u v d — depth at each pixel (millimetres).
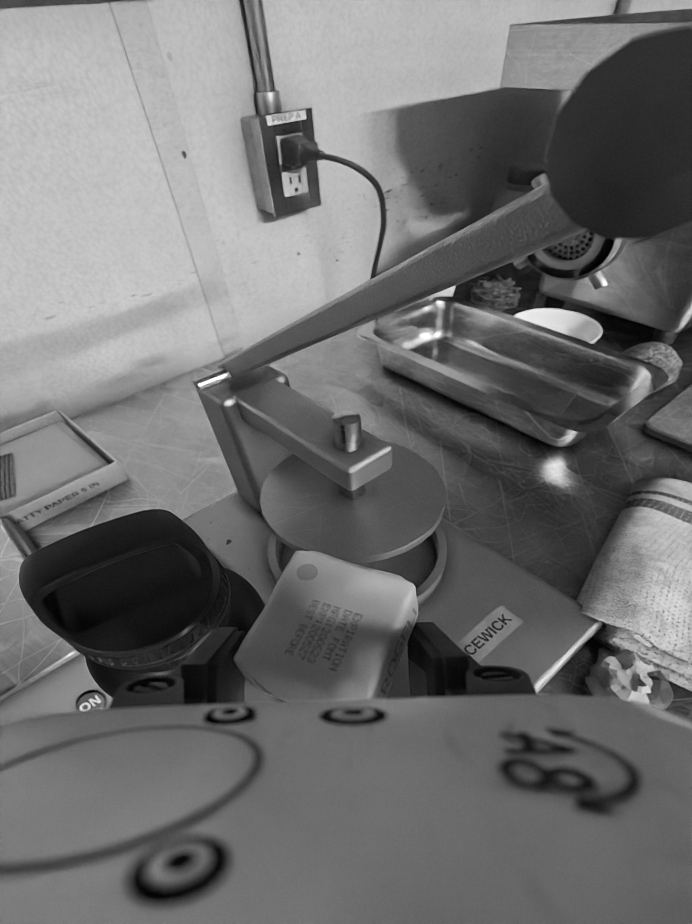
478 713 65
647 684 321
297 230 663
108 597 167
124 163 489
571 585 419
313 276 730
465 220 865
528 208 124
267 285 689
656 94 63
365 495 336
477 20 638
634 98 64
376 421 593
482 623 366
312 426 313
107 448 576
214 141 529
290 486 345
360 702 72
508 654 349
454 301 687
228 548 428
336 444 294
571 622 365
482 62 682
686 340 702
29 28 392
